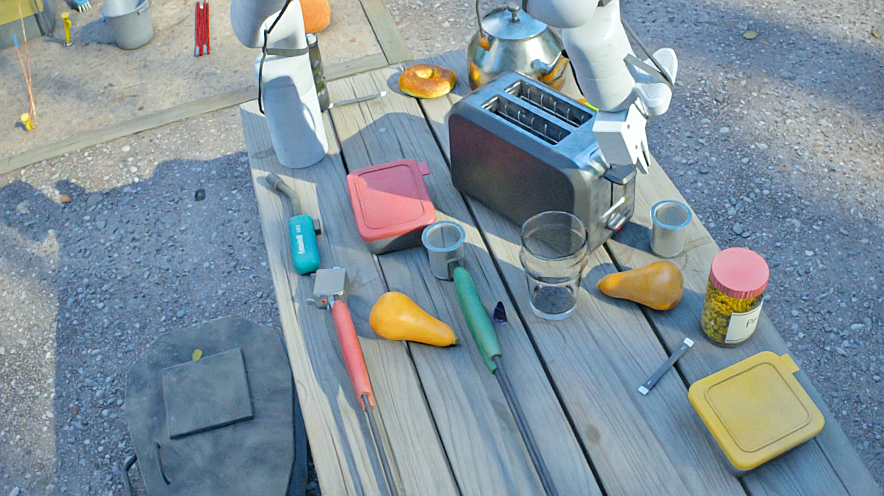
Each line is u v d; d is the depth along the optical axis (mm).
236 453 1756
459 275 1183
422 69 1601
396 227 1264
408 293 1242
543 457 1031
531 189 1224
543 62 1485
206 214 2504
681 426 1043
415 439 1064
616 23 909
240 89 2954
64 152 2794
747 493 978
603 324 1173
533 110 1235
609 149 1015
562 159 1157
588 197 1164
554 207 1205
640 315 1178
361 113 1561
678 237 1218
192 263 2363
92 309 2262
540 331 1173
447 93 1584
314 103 1406
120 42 3233
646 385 1087
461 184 1352
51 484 1856
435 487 1013
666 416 1057
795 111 2651
